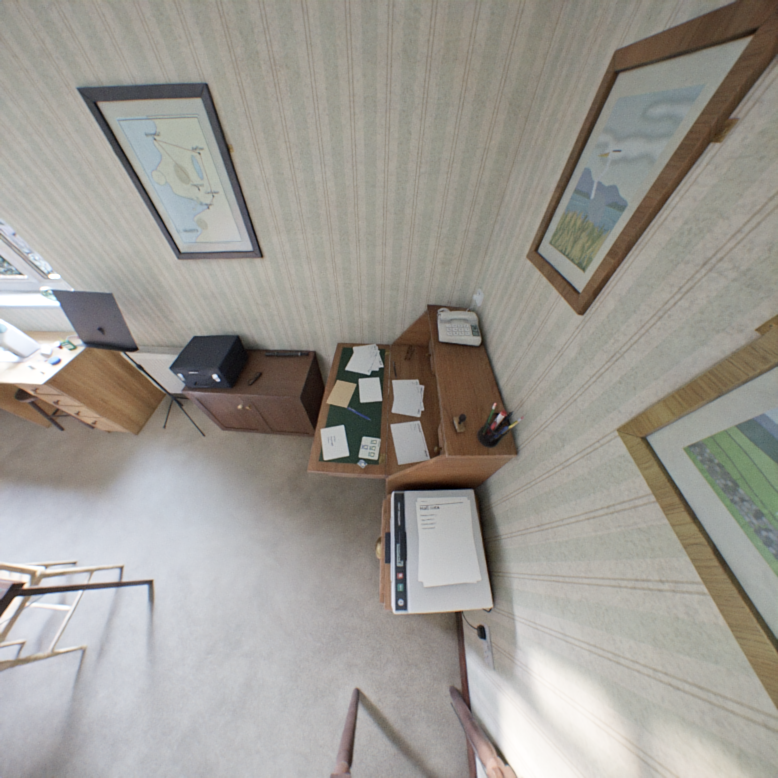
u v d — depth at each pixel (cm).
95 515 136.2
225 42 57.7
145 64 59.7
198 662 100.1
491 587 87.9
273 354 157.1
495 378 102.2
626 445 38.8
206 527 140.5
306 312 141.4
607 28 41.0
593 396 49.2
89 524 132.5
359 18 55.2
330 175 86.7
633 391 39.8
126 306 132.7
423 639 114.1
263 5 52.9
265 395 137.8
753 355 23.0
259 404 147.2
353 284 127.1
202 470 164.0
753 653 20.5
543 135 64.5
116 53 57.5
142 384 179.8
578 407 53.6
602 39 42.4
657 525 33.6
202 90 64.3
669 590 30.5
